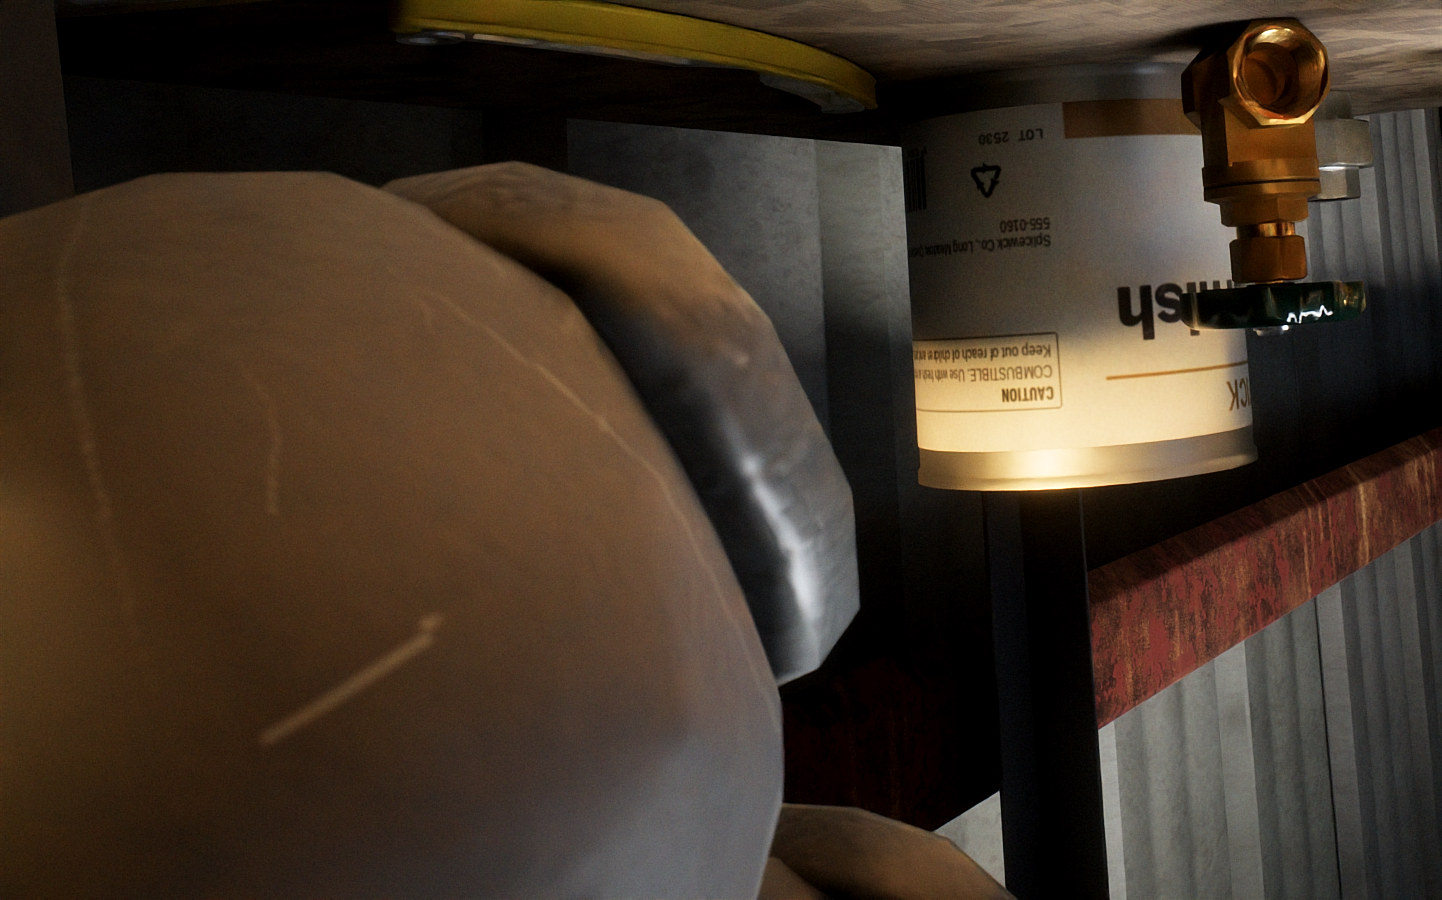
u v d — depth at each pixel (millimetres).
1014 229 511
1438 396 2412
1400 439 2207
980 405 510
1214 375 520
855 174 1157
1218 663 1635
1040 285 507
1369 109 724
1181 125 526
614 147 921
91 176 652
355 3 345
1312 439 1934
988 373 510
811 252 1073
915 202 540
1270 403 1791
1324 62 451
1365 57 548
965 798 777
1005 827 764
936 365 526
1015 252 510
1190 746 1512
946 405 521
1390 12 456
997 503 792
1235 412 527
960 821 1157
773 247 1038
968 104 522
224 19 352
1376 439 2110
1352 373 2056
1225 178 455
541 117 887
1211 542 1086
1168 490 1539
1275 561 1172
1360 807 1885
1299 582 1209
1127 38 469
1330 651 1901
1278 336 1839
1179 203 521
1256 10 436
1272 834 1650
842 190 1153
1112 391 502
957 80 524
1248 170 452
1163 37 472
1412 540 2199
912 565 1135
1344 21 466
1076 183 510
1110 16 429
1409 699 2156
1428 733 2155
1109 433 500
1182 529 1544
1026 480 501
